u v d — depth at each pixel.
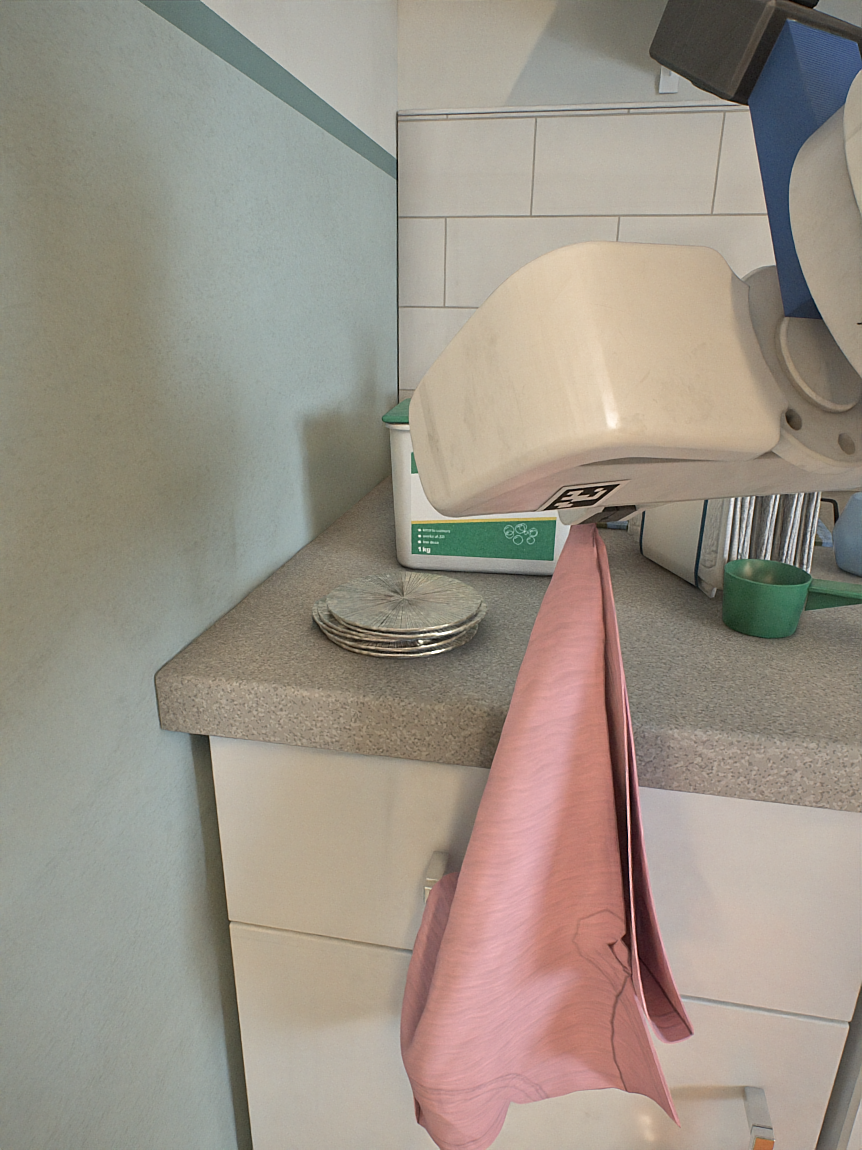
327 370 0.684
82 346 0.345
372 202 0.785
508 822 0.339
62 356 0.332
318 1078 0.546
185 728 0.434
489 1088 0.391
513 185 0.851
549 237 0.862
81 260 0.340
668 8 0.216
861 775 0.366
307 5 0.574
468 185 0.860
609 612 0.313
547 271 0.170
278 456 0.585
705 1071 0.475
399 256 0.900
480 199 0.862
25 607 0.321
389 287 0.879
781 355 0.200
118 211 0.364
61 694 0.349
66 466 0.340
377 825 0.457
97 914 0.391
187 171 0.423
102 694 0.380
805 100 0.189
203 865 0.509
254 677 0.423
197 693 0.424
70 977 0.372
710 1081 0.477
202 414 0.461
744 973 0.443
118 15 0.352
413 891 0.469
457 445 0.193
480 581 0.577
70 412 0.340
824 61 0.194
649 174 0.822
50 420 0.327
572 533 0.310
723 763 0.378
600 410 0.162
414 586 0.510
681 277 0.180
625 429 0.162
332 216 0.666
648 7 0.780
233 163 0.476
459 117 0.838
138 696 0.414
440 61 0.832
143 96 0.376
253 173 0.505
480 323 0.183
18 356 0.306
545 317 0.169
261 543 0.565
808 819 0.402
